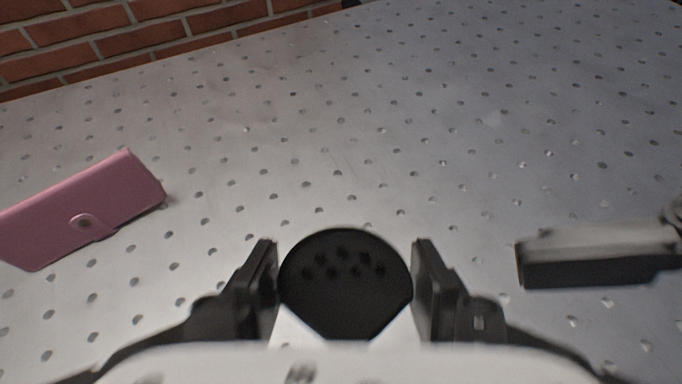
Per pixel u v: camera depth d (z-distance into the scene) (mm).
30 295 449
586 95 608
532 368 67
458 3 806
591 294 413
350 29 767
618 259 104
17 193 548
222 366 67
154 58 944
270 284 130
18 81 861
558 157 533
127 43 892
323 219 491
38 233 435
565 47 690
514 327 99
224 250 472
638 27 715
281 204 510
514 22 749
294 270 140
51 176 565
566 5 777
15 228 415
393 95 634
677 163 515
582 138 552
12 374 395
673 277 419
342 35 755
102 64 906
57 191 416
